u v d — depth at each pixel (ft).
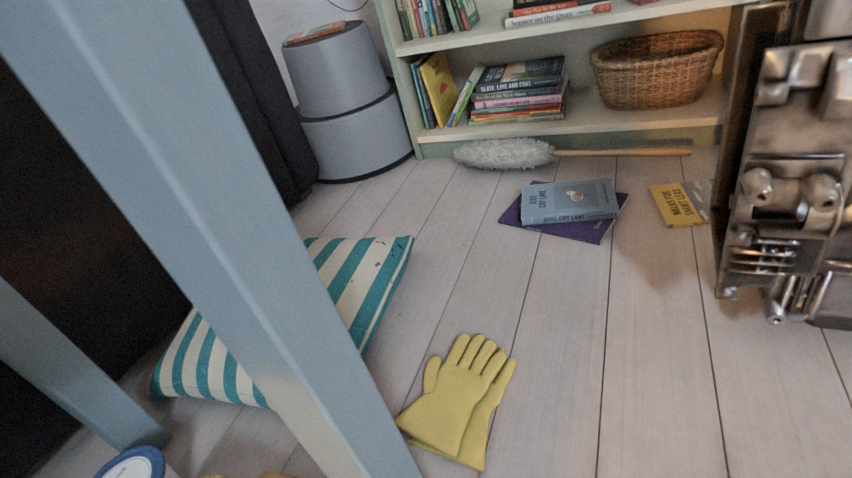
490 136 4.047
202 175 0.671
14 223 2.142
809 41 1.715
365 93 4.216
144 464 1.950
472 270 2.945
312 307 0.923
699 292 2.360
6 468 2.146
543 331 2.402
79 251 2.406
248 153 0.752
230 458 2.218
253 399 2.275
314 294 0.928
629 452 1.800
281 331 0.840
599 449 1.838
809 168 1.481
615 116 3.691
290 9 5.040
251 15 3.475
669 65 3.322
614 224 2.977
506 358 2.318
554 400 2.063
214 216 0.693
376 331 2.701
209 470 2.190
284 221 0.839
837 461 1.605
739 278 1.856
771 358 1.974
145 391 2.574
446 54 4.639
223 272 0.733
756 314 2.170
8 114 2.115
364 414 1.125
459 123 4.356
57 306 2.322
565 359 2.227
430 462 1.964
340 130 4.160
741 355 2.019
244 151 0.744
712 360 2.034
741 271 1.821
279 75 3.776
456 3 3.668
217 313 0.838
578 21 3.225
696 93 3.487
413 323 2.682
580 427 1.931
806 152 1.475
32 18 0.515
